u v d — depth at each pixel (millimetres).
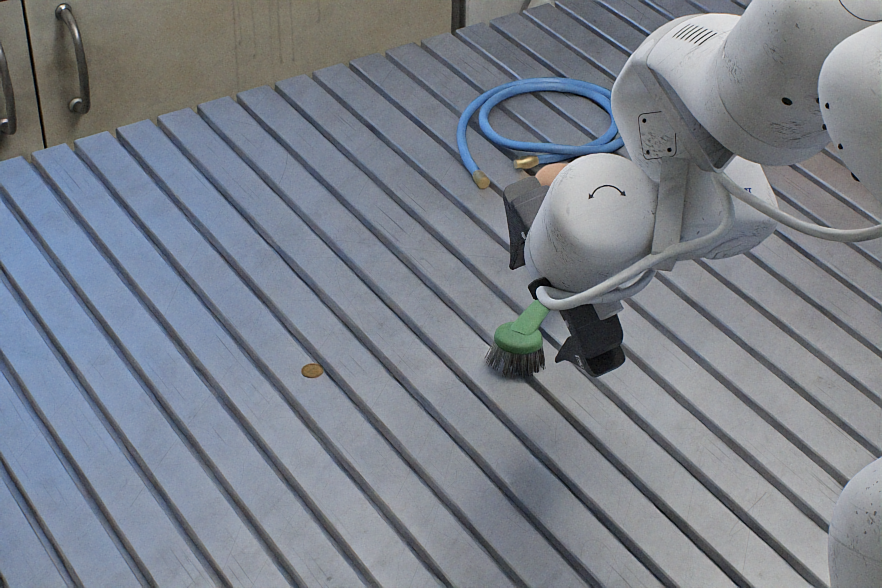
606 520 1332
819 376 1468
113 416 1422
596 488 1353
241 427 1430
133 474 1365
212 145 1772
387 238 1637
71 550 1296
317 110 1830
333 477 1363
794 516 1328
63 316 1533
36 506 1335
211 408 1431
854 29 844
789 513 1331
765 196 1101
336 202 1685
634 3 2036
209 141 1778
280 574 1276
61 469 1369
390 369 1487
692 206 1092
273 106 1837
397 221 1659
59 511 1330
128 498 1342
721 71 950
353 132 1794
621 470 1384
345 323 1543
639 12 2018
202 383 1458
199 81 2171
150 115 2158
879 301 1556
